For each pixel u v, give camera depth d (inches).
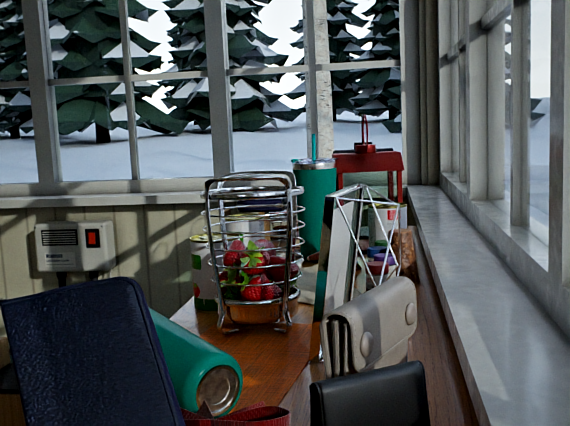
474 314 31.04
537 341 27.02
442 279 37.95
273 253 38.47
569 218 27.75
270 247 38.39
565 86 27.05
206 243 37.60
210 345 26.21
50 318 19.13
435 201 72.66
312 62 92.56
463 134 72.22
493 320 30.02
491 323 29.60
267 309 35.62
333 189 53.70
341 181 55.79
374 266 41.97
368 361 25.42
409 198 81.56
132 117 97.04
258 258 35.15
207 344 26.24
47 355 18.53
